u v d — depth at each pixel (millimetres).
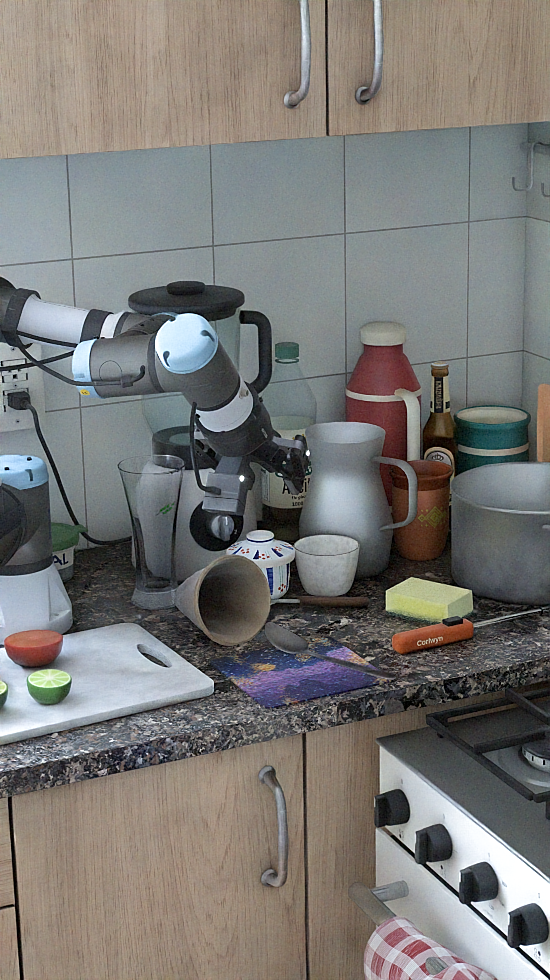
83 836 1902
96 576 2346
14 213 2286
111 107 1986
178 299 2227
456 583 2292
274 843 2009
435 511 2350
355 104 2110
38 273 2320
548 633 2122
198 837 1964
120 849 1926
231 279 2437
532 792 1773
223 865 1987
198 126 2034
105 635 2115
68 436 2397
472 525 2218
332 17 2069
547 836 1748
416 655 2065
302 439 1973
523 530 2176
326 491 2287
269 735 1920
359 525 2282
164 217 2373
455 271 2583
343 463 2268
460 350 2622
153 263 2384
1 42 1916
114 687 1966
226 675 2014
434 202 2539
